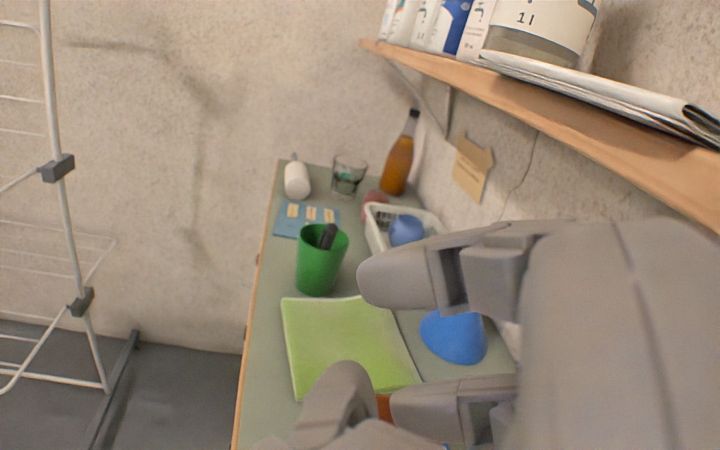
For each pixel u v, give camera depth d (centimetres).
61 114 87.1
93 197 101.4
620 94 11.3
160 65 86.3
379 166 112.0
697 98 25.6
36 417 94.3
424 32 50.6
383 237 75.0
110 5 76.1
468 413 12.5
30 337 116.1
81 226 105.3
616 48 33.2
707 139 9.7
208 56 87.6
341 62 94.2
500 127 60.6
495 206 62.9
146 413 109.4
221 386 128.4
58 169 63.4
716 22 22.6
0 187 93.4
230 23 84.2
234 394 127.2
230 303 130.7
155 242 113.2
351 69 95.6
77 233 103.8
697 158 9.8
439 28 43.3
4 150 88.2
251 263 123.0
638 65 30.9
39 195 97.2
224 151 101.8
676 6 25.4
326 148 106.4
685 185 10.1
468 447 12.7
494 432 11.5
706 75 24.4
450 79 29.5
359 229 75.9
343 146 107.0
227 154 102.4
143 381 119.1
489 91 23.2
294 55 91.3
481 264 10.1
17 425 90.2
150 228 110.4
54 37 76.9
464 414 12.5
